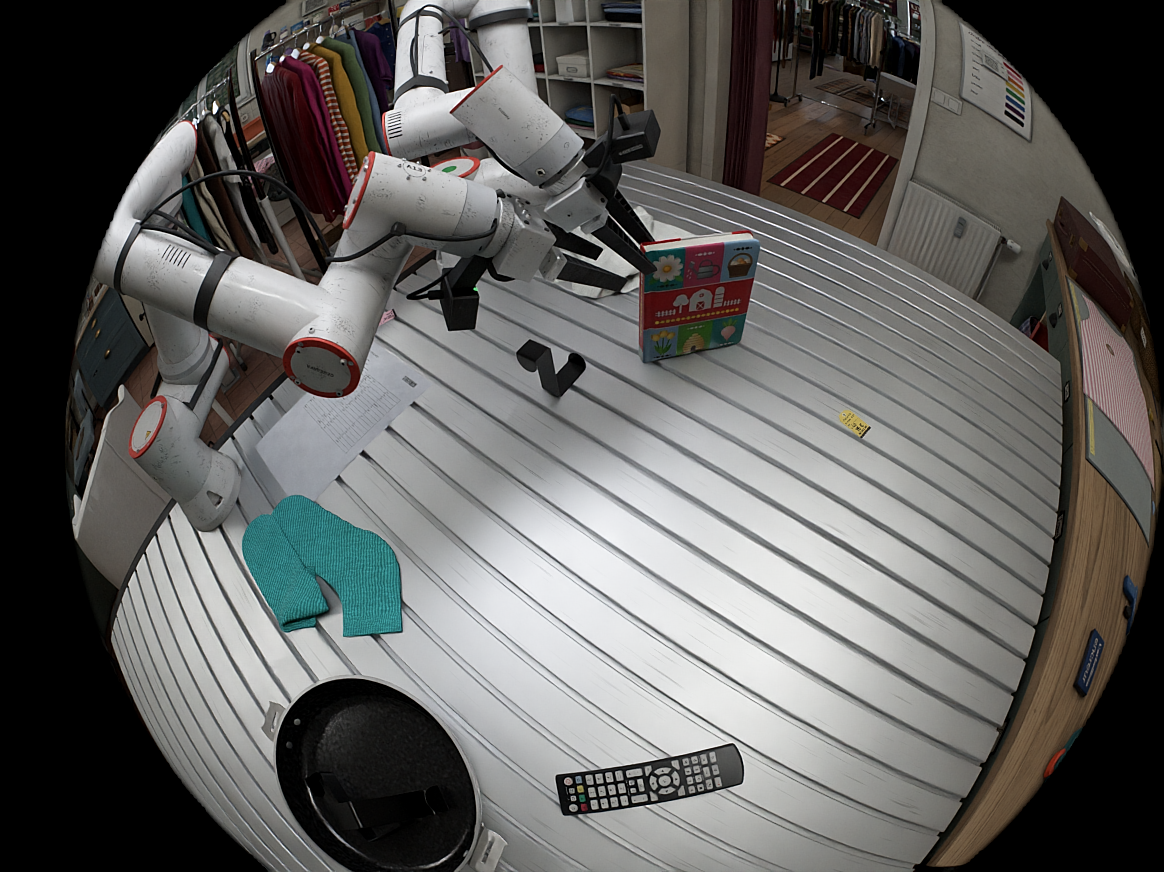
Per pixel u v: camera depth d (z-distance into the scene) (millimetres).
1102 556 503
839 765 427
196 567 579
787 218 1004
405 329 838
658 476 651
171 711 419
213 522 611
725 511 617
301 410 747
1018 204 1386
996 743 448
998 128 1187
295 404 756
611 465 662
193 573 572
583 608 556
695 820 410
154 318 433
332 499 648
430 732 468
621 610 565
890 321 805
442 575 583
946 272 1863
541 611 567
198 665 484
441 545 606
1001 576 526
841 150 3240
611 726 479
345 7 2228
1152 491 529
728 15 1698
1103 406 677
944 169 1577
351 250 409
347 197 1209
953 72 1141
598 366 772
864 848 354
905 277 884
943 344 773
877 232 2512
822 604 540
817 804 403
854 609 532
